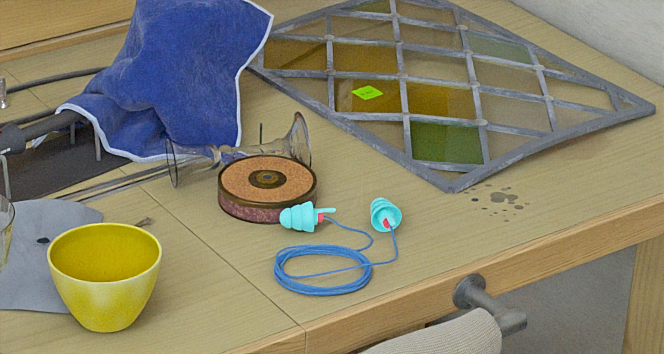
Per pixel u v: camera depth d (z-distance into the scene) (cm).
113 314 157.4
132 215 177.7
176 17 184.8
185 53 184.9
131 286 155.7
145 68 182.9
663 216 184.7
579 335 235.2
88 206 178.9
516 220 179.1
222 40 187.6
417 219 178.7
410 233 176.4
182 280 167.9
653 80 209.8
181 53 184.6
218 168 186.3
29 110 196.1
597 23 215.3
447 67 208.4
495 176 186.7
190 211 178.7
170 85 183.6
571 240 177.7
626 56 212.6
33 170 184.0
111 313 157.2
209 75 187.8
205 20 185.7
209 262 170.7
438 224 178.0
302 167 182.4
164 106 183.5
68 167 184.8
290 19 214.4
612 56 214.7
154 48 183.3
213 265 170.3
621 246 182.9
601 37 215.4
